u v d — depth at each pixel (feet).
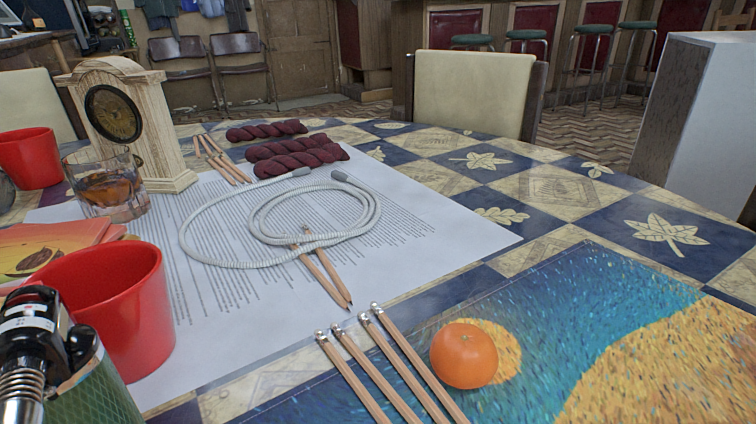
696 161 4.879
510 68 2.597
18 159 2.105
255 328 1.196
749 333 1.102
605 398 0.942
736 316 1.161
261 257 1.535
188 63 13.863
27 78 2.898
